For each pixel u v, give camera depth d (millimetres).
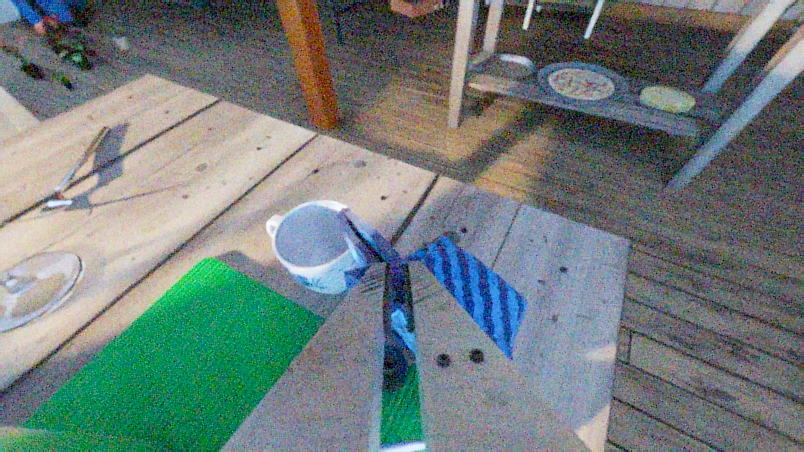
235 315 241
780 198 1308
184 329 235
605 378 210
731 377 888
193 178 351
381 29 2627
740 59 1295
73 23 2914
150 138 401
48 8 2657
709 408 842
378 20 2760
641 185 1379
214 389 209
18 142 402
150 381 213
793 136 1565
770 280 1074
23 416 206
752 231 1206
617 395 867
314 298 253
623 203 1316
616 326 232
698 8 2369
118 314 249
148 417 199
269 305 246
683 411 839
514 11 2805
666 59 2130
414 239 288
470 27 1289
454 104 1581
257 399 204
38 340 238
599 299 246
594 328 232
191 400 205
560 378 211
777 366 903
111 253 288
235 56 2361
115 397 207
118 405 204
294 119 1793
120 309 252
